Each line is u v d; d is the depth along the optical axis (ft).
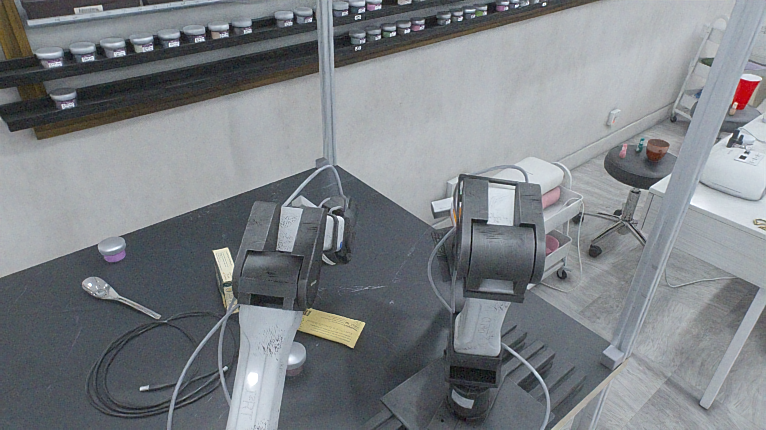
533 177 7.424
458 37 7.373
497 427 2.748
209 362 3.247
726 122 9.846
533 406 2.857
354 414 2.967
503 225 1.991
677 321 7.738
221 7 5.027
